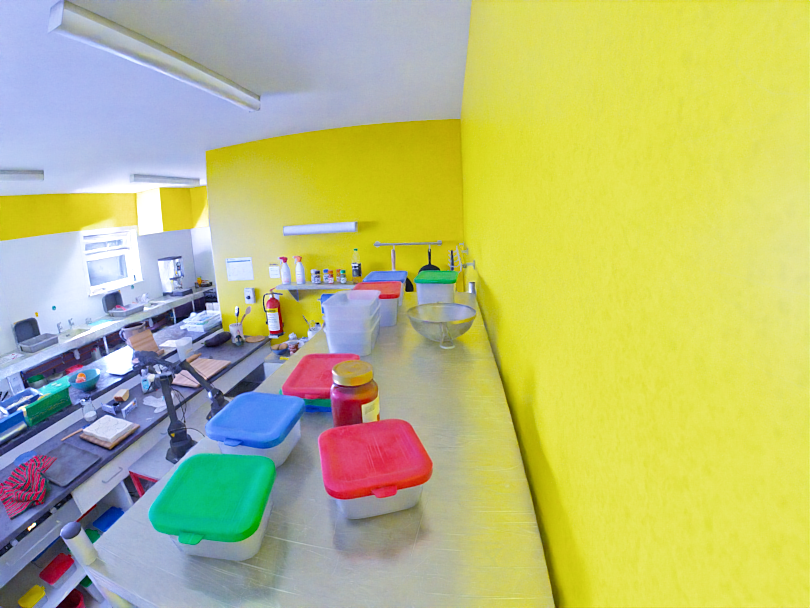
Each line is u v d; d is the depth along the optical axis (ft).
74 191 11.238
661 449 0.464
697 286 0.400
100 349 13.389
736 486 0.280
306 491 1.269
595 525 0.665
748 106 0.255
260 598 0.793
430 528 1.076
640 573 0.438
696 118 0.356
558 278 1.106
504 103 1.919
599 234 0.759
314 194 9.249
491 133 2.621
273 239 9.766
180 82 4.475
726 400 0.325
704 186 0.366
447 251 9.052
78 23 2.060
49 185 9.004
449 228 8.896
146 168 10.262
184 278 19.574
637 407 0.563
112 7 2.240
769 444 0.242
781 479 0.215
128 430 5.118
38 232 10.023
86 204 12.310
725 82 0.282
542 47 1.026
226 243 10.054
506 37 1.608
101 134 5.841
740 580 0.228
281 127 8.122
